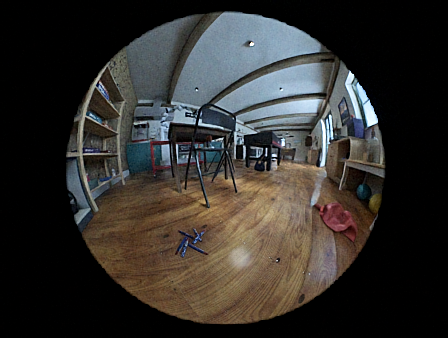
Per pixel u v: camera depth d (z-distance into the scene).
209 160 3.273
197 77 1.272
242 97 2.366
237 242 0.279
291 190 0.724
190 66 0.839
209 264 0.168
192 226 0.367
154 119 1.880
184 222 0.388
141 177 1.147
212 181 1.123
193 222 0.399
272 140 1.437
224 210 0.530
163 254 0.159
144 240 0.180
